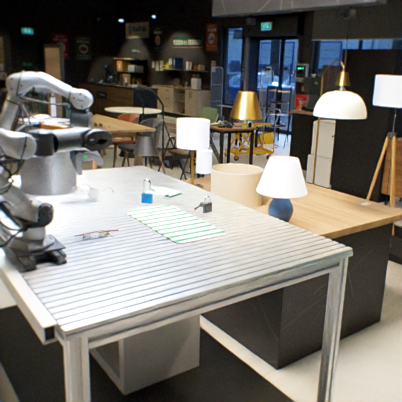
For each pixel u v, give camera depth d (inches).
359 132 232.01
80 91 68.88
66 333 40.41
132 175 98.31
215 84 460.76
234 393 74.38
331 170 248.48
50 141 52.97
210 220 71.83
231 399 72.98
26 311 45.37
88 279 50.00
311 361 99.80
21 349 82.59
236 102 123.07
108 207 75.47
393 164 159.65
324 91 280.20
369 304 112.89
